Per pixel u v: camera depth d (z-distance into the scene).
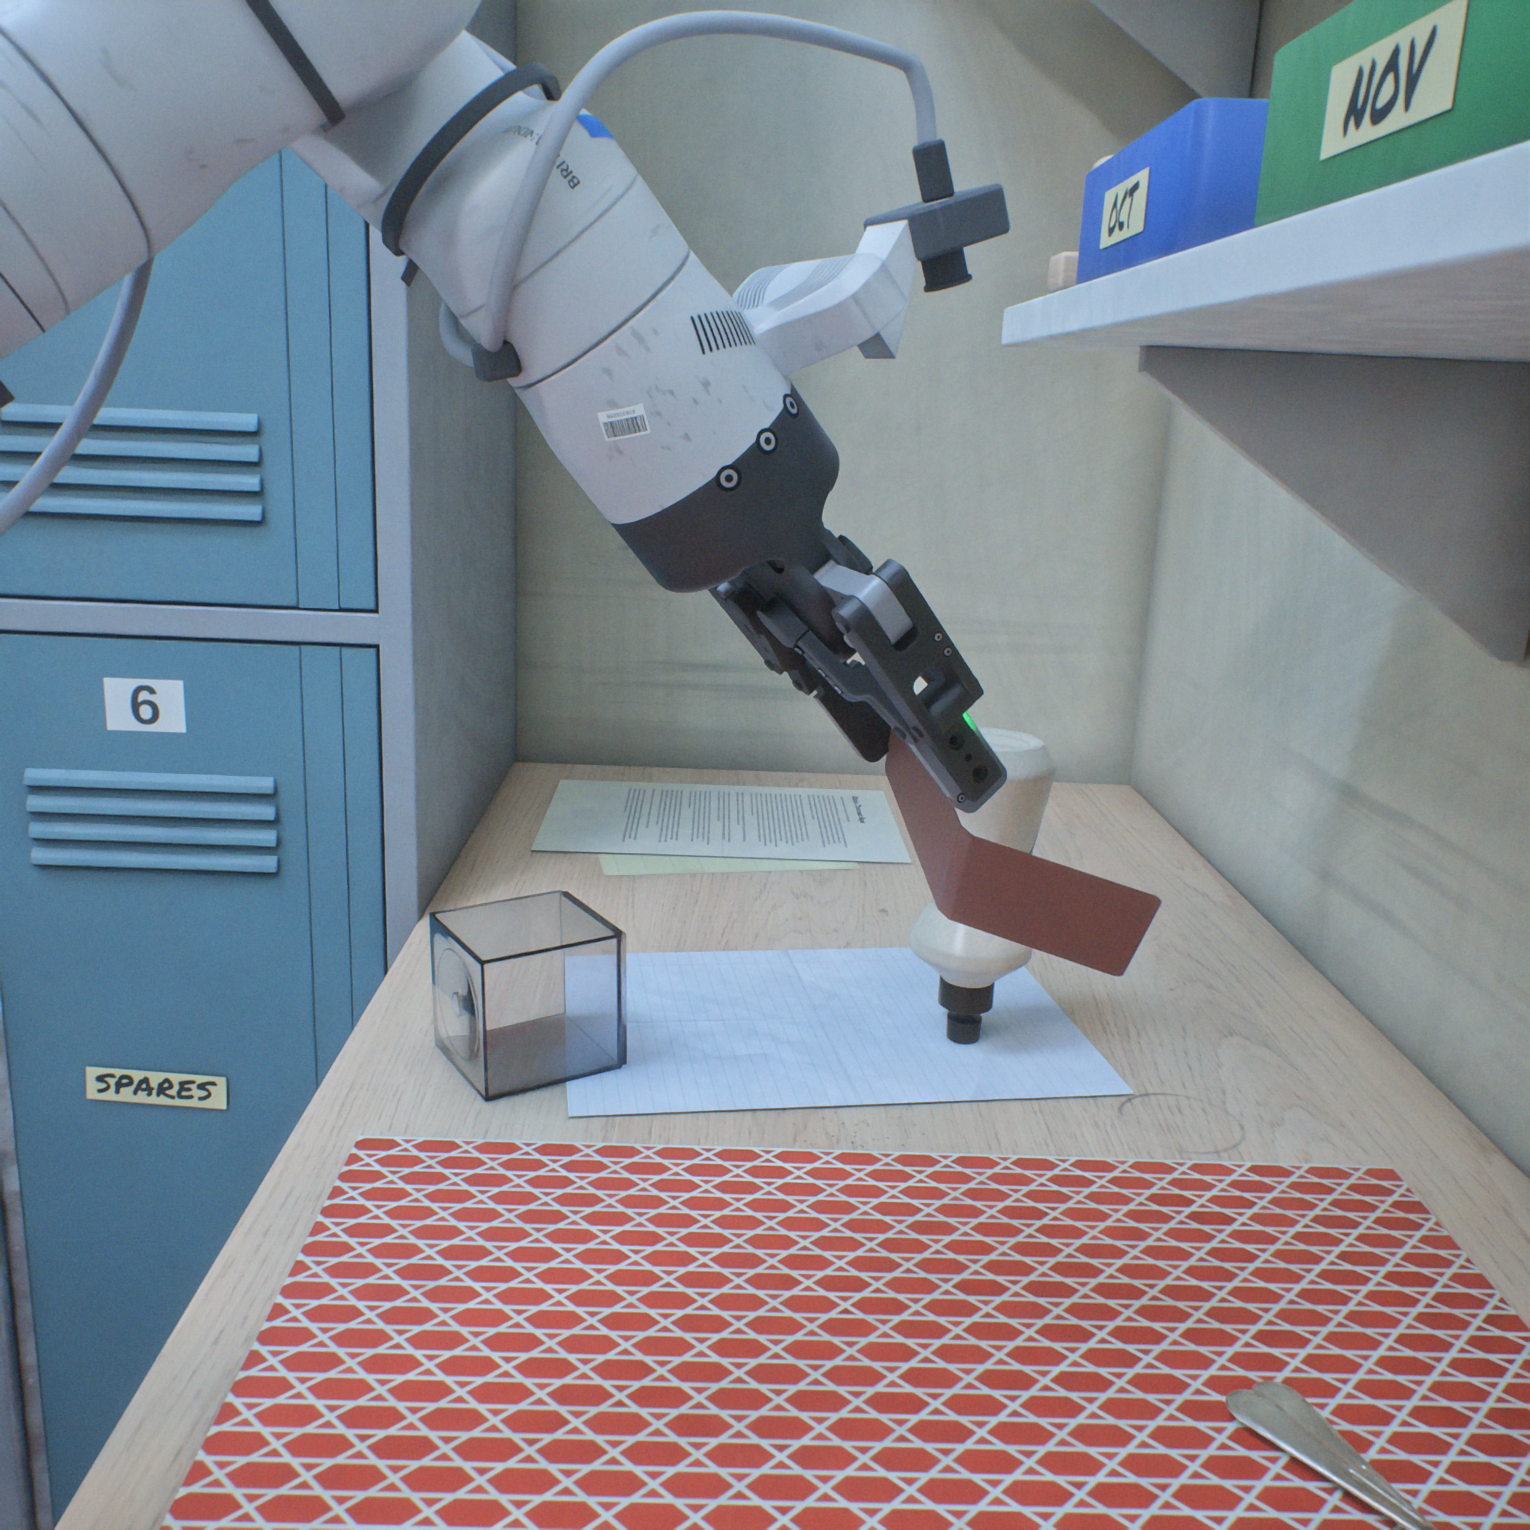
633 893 1.028
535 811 1.216
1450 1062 0.778
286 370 0.869
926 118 0.464
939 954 0.772
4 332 0.352
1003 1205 0.643
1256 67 1.130
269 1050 0.984
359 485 0.887
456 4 0.370
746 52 1.238
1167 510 1.317
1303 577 1.001
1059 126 1.257
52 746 0.926
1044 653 1.378
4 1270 1.017
